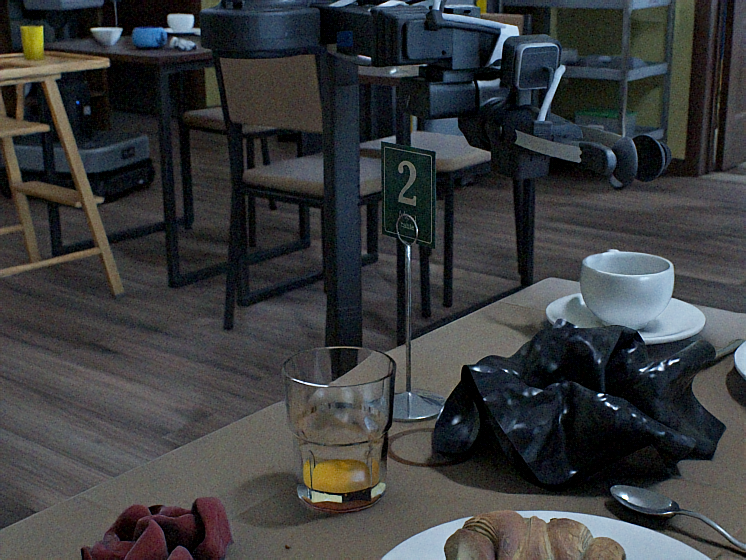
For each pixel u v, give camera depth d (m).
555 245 4.216
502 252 4.132
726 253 4.086
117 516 0.714
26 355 3.167
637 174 0.985
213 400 2.845
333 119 1.407
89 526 0.703
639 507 0.715
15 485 2.414
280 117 3.058
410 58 1.114
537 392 0.740
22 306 3.588
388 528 0.696
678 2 5.225
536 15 5.703
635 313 0.986
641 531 0.647
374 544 0.678
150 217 4.709
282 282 3.694
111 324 3.412
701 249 4.141
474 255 4.097
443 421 0.832
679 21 5.243
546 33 5.589
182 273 3.920
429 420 0.850
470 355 0.980
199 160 5.895
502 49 1.098
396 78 2.939
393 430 0.834
